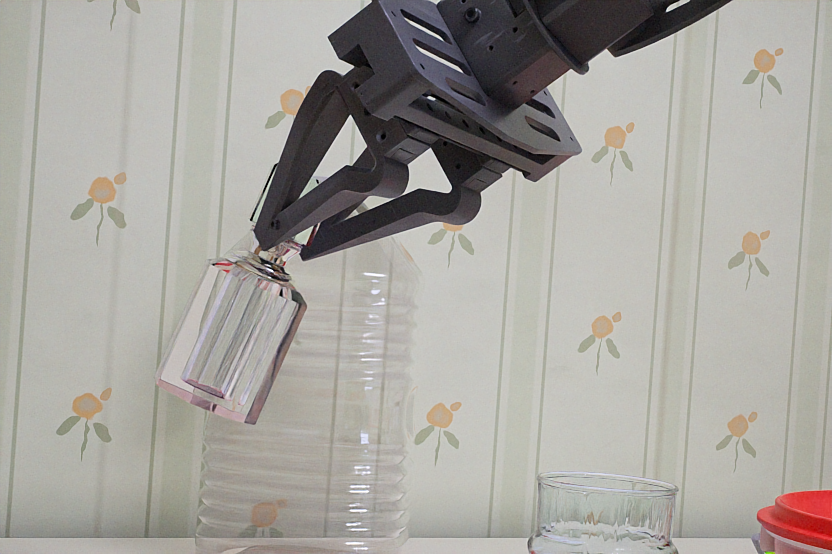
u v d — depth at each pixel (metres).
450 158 0.769
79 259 1.464
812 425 1.775
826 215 1.773
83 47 1.459
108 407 1.479
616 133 1.670
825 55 1.765
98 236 1.470
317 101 0.729
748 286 1.737
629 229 1.680
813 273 1.769
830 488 1.787
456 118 0.728
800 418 1.769
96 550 1.404
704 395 1.721
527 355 1.640
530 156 0.783
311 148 0.740
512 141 0.723
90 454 1.474
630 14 0.714
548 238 1.644
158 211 1.490
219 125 1.510
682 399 1.711
